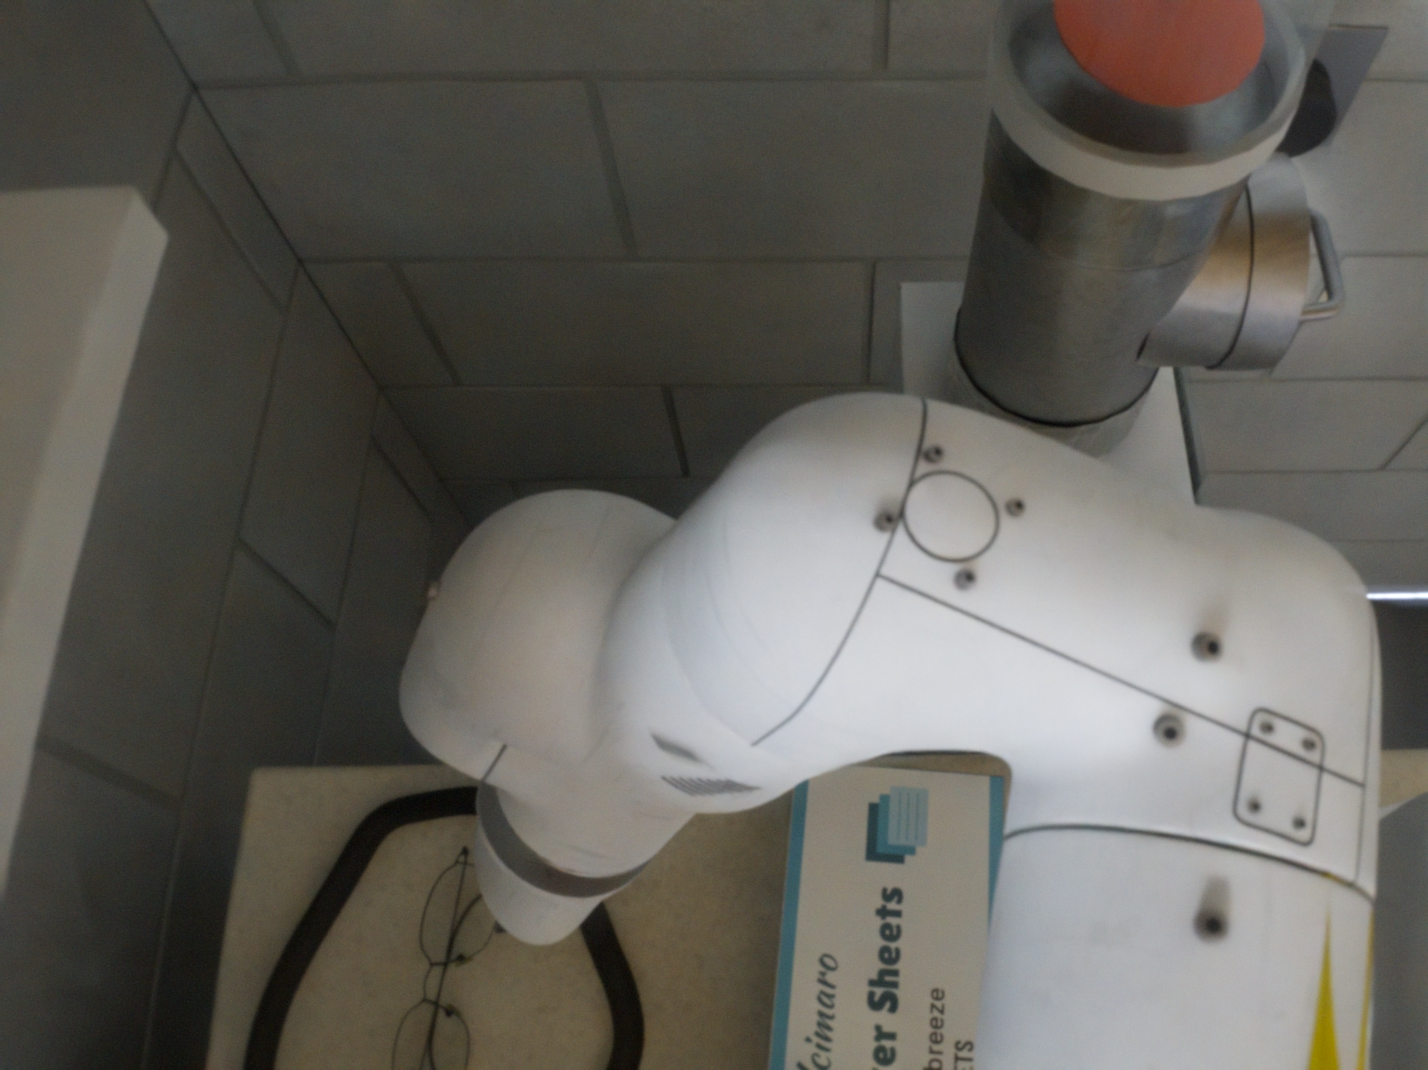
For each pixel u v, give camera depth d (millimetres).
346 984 610
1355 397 1242
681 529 276
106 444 231
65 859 668
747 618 235
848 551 227
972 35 803
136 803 749
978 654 230
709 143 890
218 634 867
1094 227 443
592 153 898
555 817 435
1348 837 239
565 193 937
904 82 840
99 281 229
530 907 483
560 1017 605
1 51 610
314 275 1025
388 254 1002
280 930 621
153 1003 755
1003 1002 240
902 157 907
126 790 744
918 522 229
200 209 840
